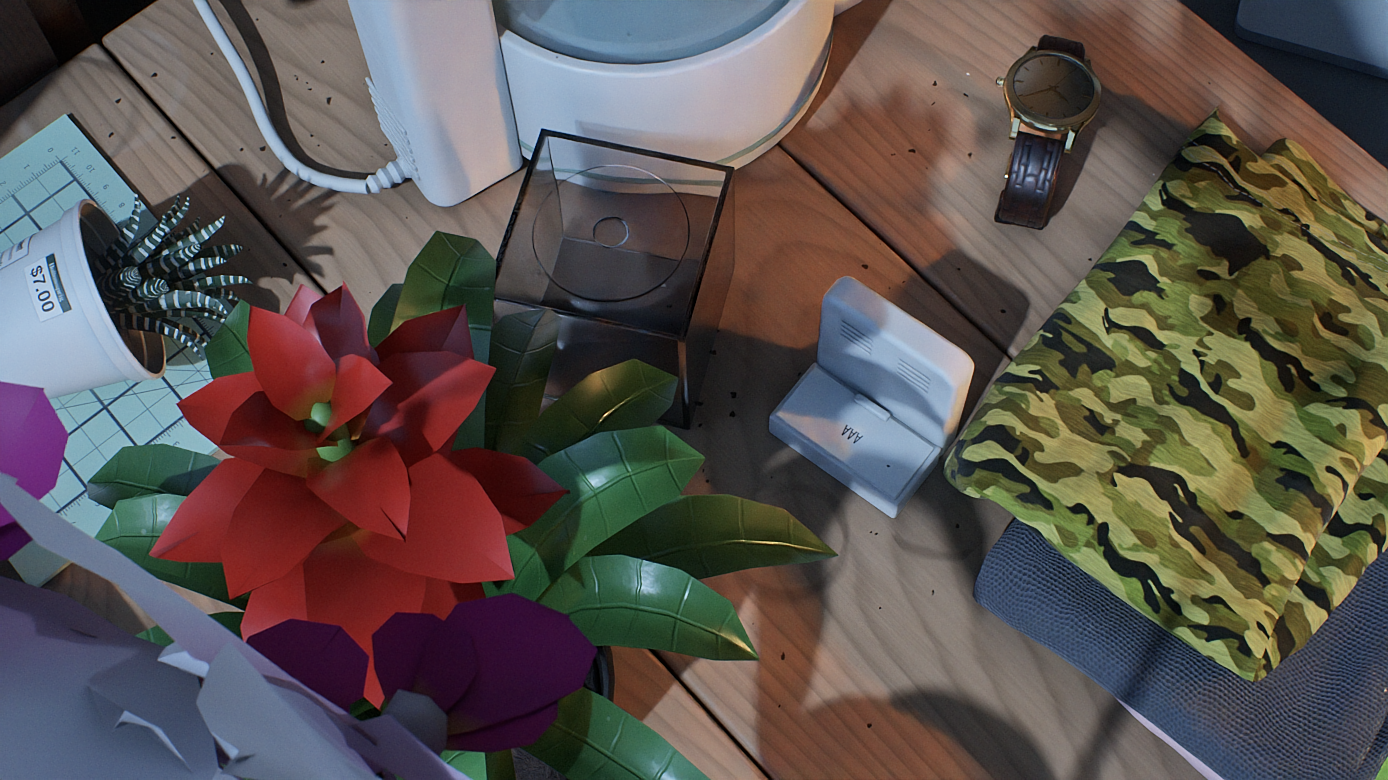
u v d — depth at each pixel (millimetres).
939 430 670
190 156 762
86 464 697
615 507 471
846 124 764
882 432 682
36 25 758
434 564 396
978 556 679
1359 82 1117
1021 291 728
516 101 706
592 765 467
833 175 753
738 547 517
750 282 731
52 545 138
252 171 758
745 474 695
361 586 414
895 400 676
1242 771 613
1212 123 742
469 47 661
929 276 733
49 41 787
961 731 650
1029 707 653
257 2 797
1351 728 616
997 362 714
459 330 420
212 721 120
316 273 736
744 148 730
